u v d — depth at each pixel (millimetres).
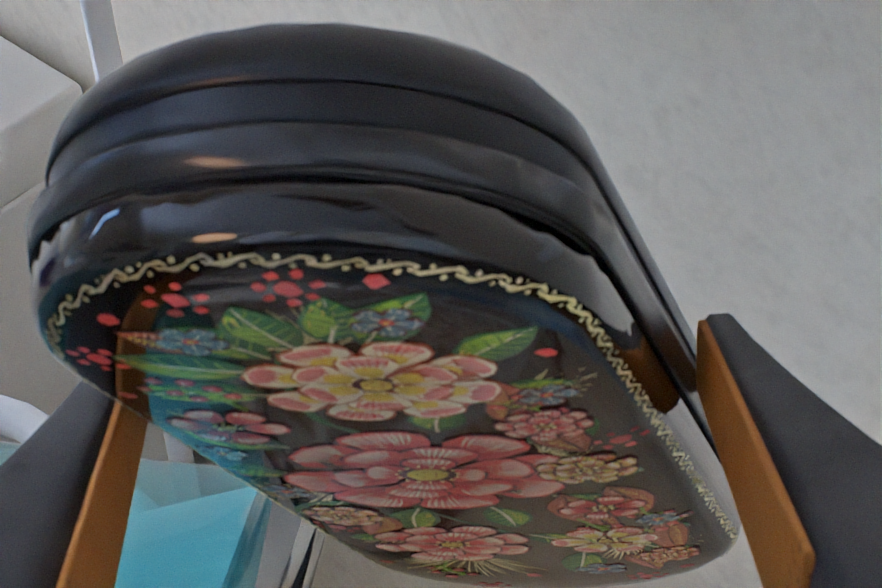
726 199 320
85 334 186
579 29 322
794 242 313
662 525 262
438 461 227
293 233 167
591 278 185
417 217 169
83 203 177
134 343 187
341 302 175
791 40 285
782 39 287
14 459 201
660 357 221
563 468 230
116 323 182
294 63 173
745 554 381
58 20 471
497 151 175
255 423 212
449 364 191
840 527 179
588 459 226
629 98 323
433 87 175
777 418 204
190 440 223
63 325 185
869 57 275
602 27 317
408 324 180
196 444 225
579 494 243
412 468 230
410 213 169
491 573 293
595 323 188
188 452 464
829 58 282
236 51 175
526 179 177
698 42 301
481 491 241
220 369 193
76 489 194
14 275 467
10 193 452
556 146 185
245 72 174
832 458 193
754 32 291
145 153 172
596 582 301
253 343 185
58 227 180
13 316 474
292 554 302
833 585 171
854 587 168
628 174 336
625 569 289
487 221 173
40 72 458
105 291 176
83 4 371
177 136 171
